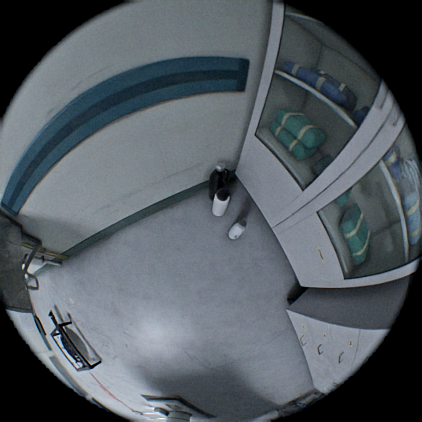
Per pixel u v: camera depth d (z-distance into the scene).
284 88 0.300
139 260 0.832
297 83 0.239
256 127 0.559
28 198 0.232
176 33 0.134
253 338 0.614
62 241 0.612
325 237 0.420
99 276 0.761
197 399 0.292
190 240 0.895
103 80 0.181
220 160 0.822
